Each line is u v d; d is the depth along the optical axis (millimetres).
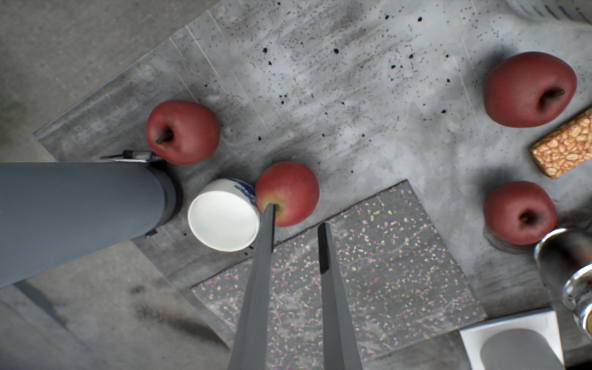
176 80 350
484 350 466
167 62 342
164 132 319
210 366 1854
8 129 1304
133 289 1636
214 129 330
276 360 525
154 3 1076
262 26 322
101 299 1680
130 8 1087
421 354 505
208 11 319
